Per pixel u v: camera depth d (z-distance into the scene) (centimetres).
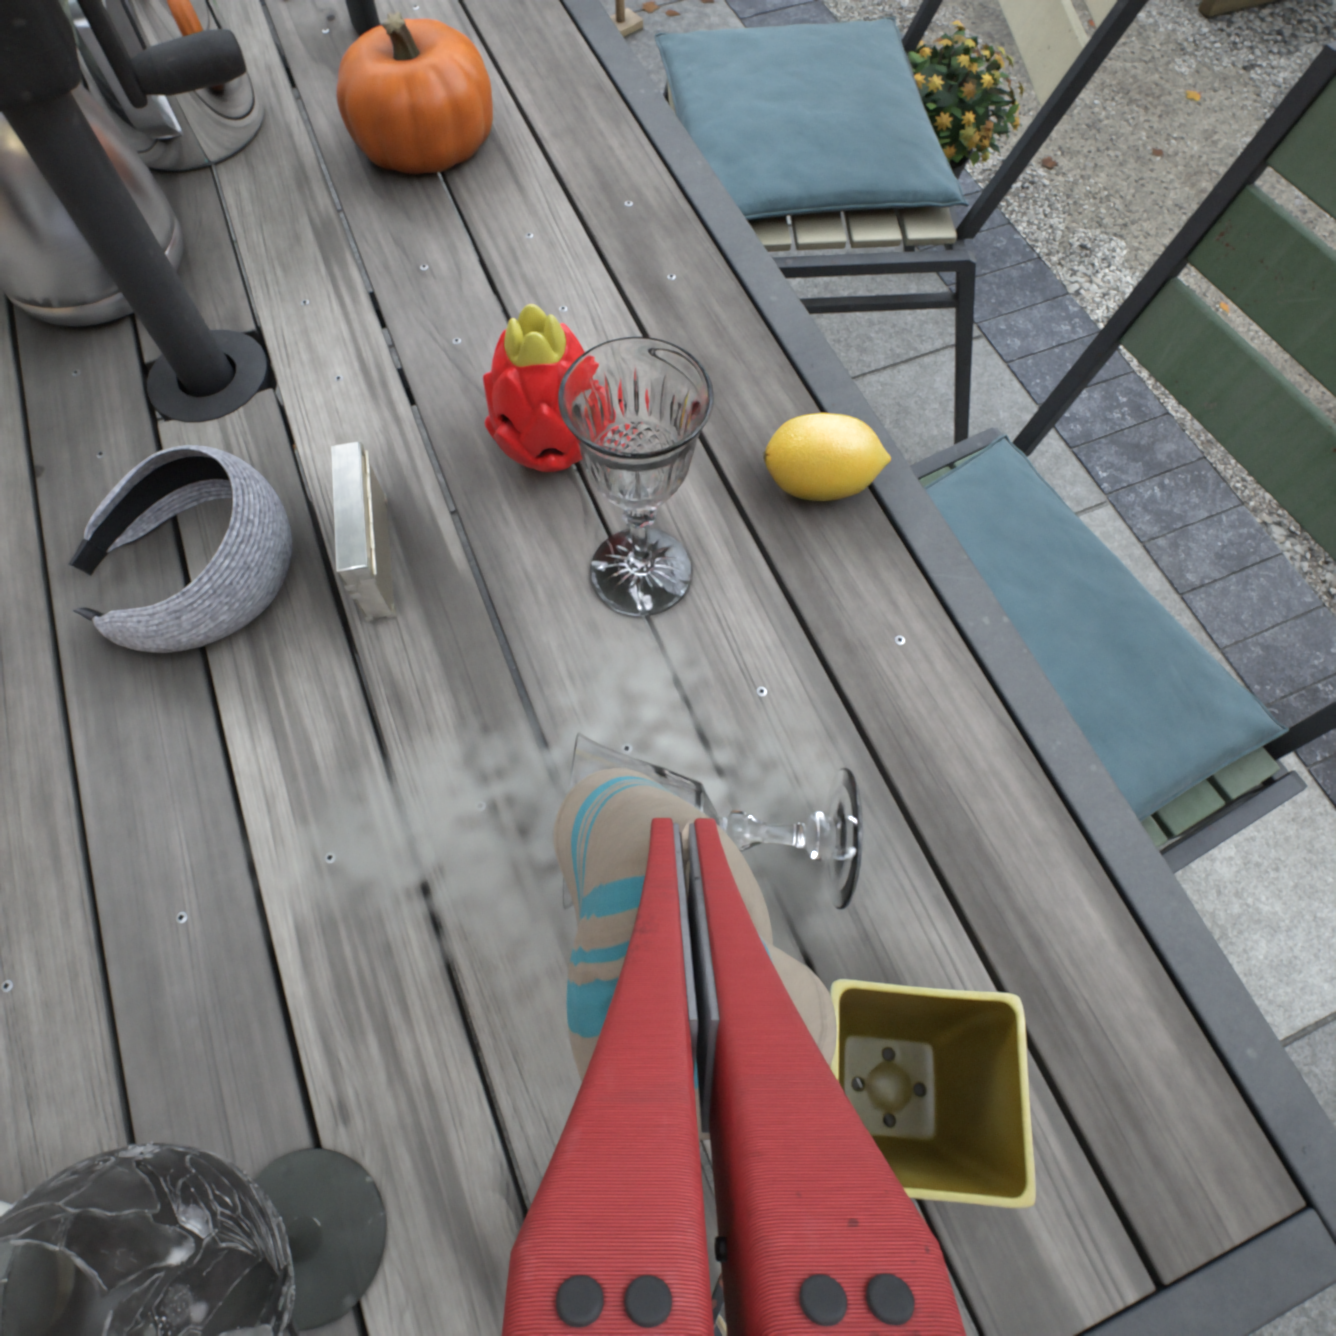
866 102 117.3
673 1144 9.7
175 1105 47.5
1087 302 170.9
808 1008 20.2
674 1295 8.3
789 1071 10.7
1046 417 96.1
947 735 56.0
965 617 59.4
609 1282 8.3
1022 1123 39.0
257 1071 48.2
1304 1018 117.1
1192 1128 46.7
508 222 75.4
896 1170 42.3
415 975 50.2
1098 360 89.3
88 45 65.4
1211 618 142.2
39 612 60.1
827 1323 8.0
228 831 53.7
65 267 64.8
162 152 76.5
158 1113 47.3
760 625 59.3
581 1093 10.4
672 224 75.1
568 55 85.0
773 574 62.2
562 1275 8.4
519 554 61.6
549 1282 8.3
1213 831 83.5
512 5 88.5
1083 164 187.2
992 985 49.8
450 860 53.0
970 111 156.8
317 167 78.6
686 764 55.3
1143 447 156.2
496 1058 48.4
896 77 120.6
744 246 73.9
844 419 59.4
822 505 63.1
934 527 62.3
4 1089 47.7
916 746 55.7
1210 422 82.3
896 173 112.9
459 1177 46.0
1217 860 126.0
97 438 66.2
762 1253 8.7
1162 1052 48.2
